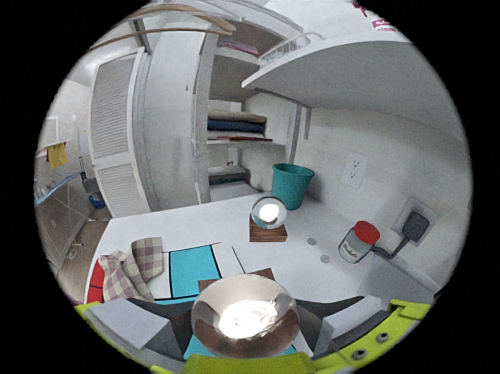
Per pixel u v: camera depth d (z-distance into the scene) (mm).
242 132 606
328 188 391
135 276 102
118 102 443
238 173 870
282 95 301
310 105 347
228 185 857
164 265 158
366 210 272
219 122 514
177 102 811
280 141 569
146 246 171
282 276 174
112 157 559
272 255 219
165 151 962
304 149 456
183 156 1077
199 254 200
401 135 145
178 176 1132
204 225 282
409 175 147
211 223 292
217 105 1005
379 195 233
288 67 140
